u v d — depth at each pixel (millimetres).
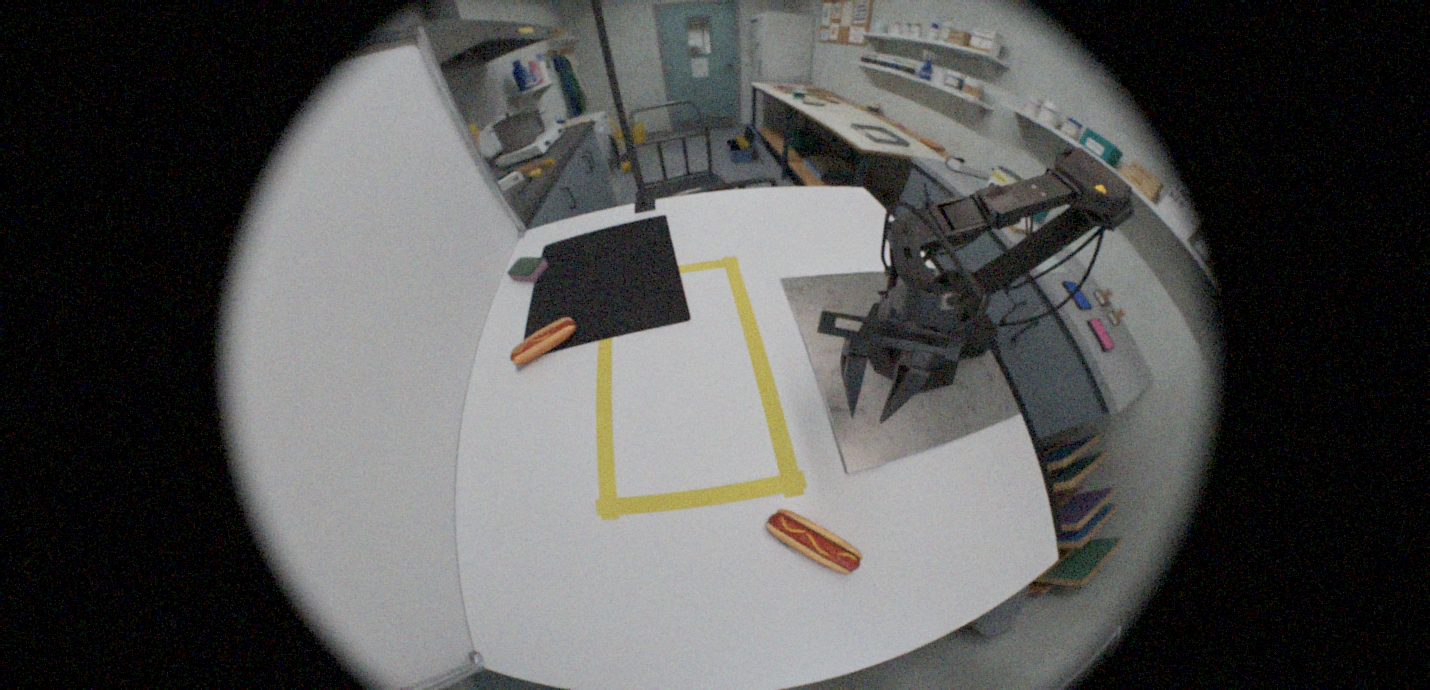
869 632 268
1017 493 338
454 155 405
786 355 497
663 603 313
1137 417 449
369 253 250
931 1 497
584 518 376
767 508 379
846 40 1400
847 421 426
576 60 2088
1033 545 282
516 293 614
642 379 486
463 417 459
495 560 331
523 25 547
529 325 554
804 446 420
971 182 905
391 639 114
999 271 292
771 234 660
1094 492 585
